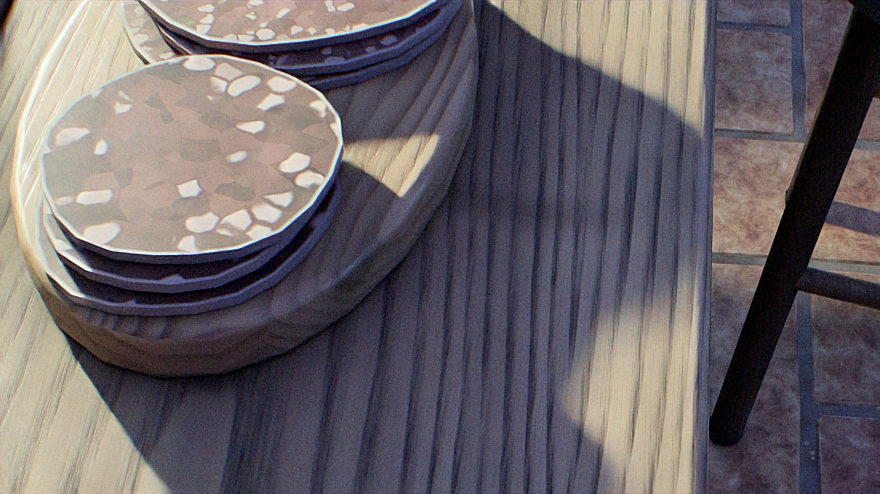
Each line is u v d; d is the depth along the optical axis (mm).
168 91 375
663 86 425
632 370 371
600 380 369
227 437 352
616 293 383
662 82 426
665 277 387
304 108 375
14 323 365
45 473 343
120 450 348
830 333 1384
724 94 1541
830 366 1364
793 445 1315
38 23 424
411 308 376
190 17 392
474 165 404
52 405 353
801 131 1523
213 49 390
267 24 392
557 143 410
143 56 392
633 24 438
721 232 1439
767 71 1565
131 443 349
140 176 359
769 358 1241
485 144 408
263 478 347
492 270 385
